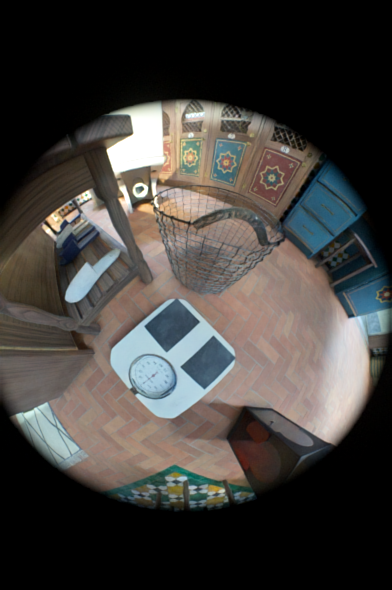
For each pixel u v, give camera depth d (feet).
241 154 0.962
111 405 0.864
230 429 0.794
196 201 2.406
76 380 0.910
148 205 2.285
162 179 2.807
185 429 0.814
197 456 0.630
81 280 0.801
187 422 0.855
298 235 1.705
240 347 1.175
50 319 0.499
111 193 0.344
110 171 0.238
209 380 0.872
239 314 1.309
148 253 1.588
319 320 1.296
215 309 1.323
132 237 0.738
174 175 2.435
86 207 2.863
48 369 0.466
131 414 0.850
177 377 0.883
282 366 1.066
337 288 1.529
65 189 0.167
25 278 0.476
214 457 0.610
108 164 0.201
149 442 0.706
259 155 0.773
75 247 0.997
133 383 0.854
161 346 0.970
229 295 1.385
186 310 1.084
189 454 0.648
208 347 0.974
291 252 1.884
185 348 0.975
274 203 1.553
